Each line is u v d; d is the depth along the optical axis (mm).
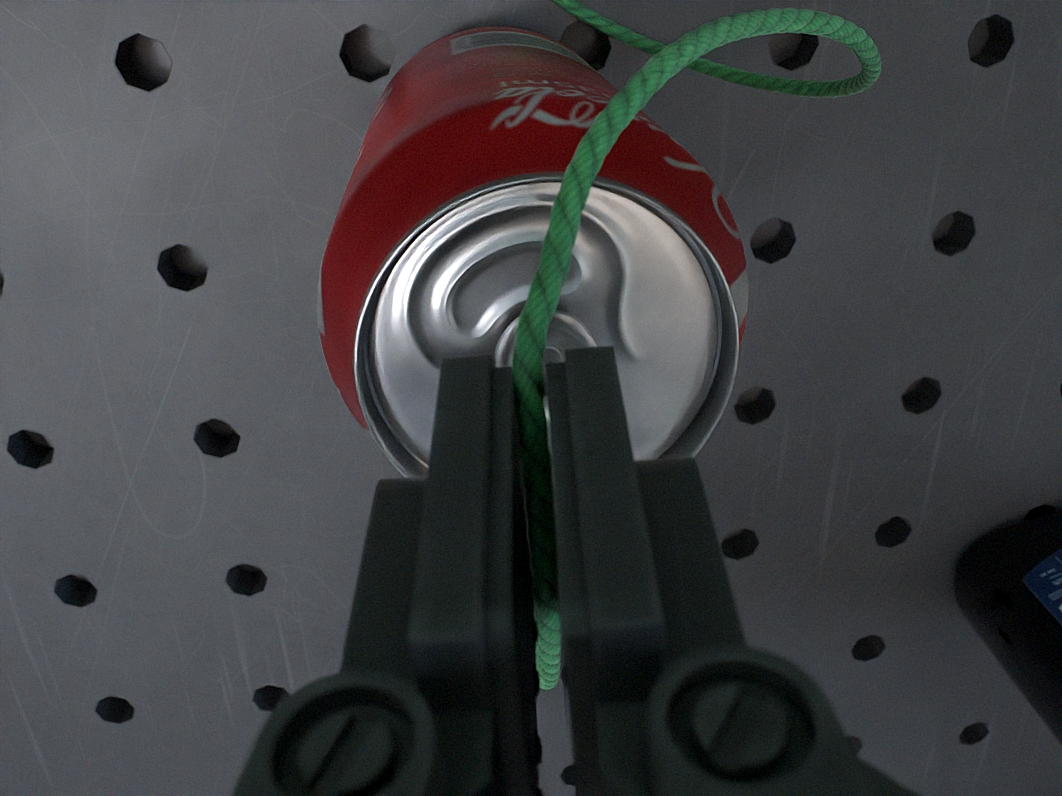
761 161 229
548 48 171
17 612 270
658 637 61
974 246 245
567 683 66
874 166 232
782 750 56
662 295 115
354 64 220
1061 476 286
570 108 114
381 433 118
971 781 352
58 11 197
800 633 305
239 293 231
